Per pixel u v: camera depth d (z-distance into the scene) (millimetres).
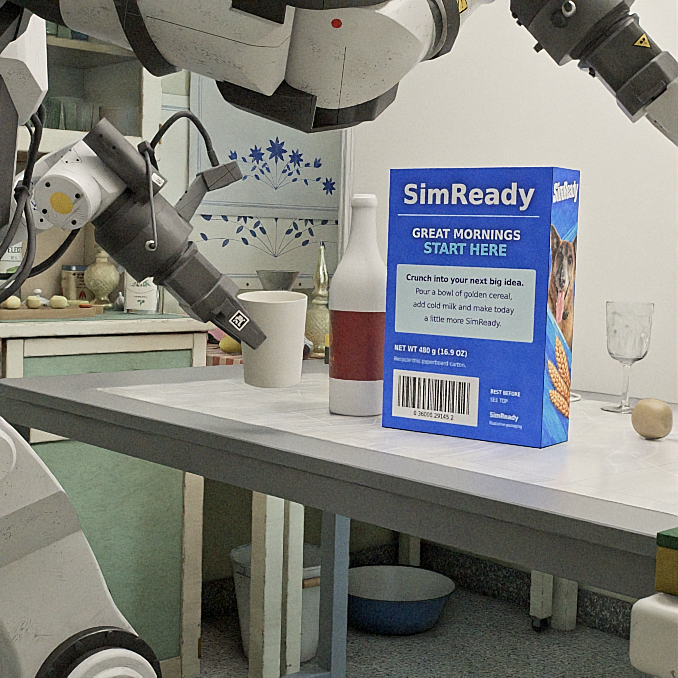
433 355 1387
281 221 3313
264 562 2499
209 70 847
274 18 812
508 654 3025
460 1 897
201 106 3098
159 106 2632
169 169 3057
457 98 2038
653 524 971
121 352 2407
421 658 2978
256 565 2519
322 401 1651
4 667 1171
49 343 2291
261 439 1327
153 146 1274
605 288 1827
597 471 1191
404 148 2136
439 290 1378
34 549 1137
